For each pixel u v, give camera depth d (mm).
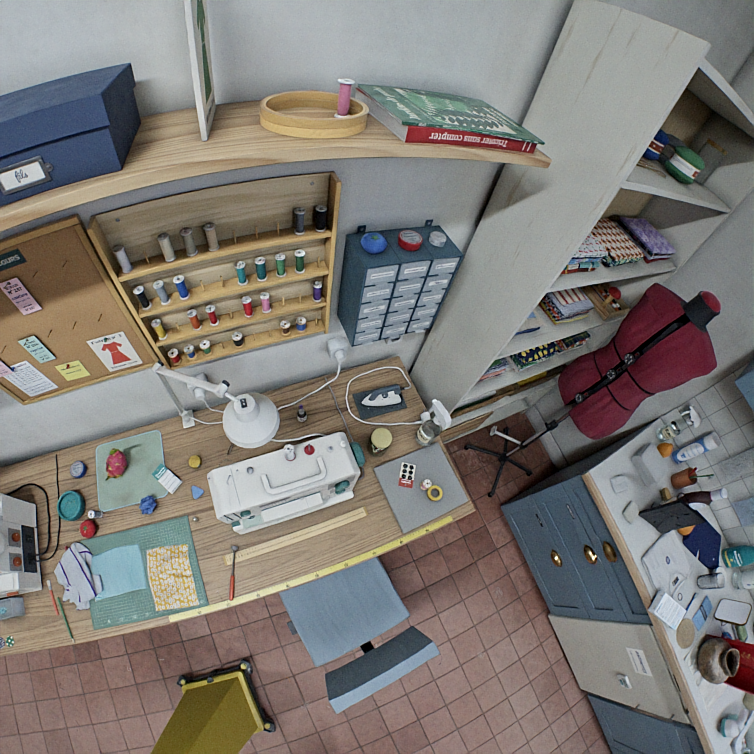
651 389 955
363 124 405
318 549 1002
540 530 1522
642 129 413
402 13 393
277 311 880
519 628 1552
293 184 621
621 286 1337
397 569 1664
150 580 846
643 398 1028
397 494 1122
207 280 736
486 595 1638
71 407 869
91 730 926
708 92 441
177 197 536
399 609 1144
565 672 1421
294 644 1389
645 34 324
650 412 1387
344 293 939
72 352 697
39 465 933
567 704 1317
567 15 431
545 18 435
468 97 571
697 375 805
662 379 885
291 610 1087
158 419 1145
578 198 593
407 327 1041
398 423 1263
